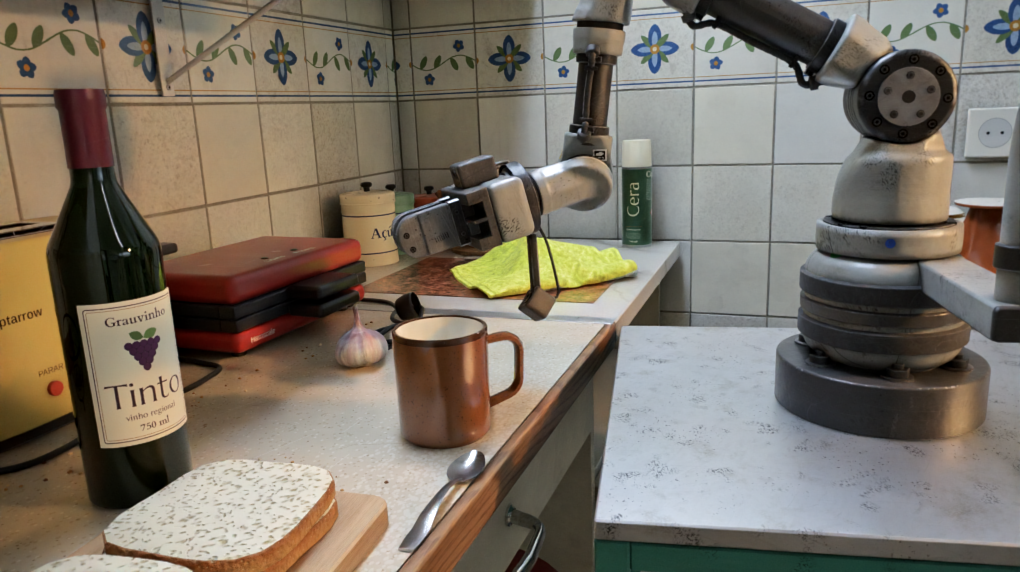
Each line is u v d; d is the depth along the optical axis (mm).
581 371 841
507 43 1592
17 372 664
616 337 1008
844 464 601
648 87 1516
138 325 543
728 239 1530
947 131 1358
